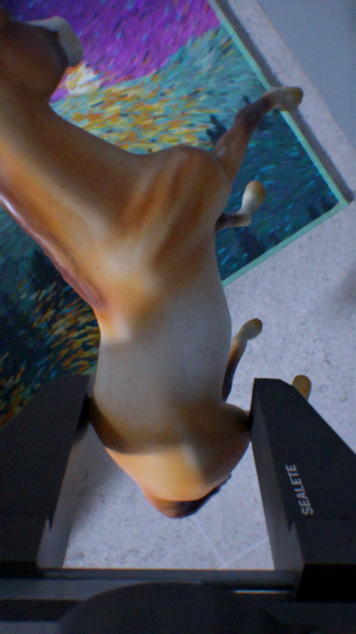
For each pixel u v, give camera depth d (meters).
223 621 0.100
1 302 0.348
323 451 0.162
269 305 0.350
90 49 0.345
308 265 0.350
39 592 0.120
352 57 0.287
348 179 0.349
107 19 0.345
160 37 0.345
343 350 0.350
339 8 0.272
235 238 0.346
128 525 0.353
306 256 0.350
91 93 0.346
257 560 0.353
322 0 0.281
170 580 0.128
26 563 0.119
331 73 0.317
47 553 0.131
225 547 0.353
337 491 0.148
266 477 0.167
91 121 0.346
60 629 0.108
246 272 0.346
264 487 0.170
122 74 0.345
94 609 0.105
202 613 0.100
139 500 0.353
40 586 0.121
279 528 0.147
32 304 0.348
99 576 0.128
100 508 0.353
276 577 0.129
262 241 0.346
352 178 0.349
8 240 0.348
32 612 0.114
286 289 0.350
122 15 0.345
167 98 0.345
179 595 0.103
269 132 0.345
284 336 0.351
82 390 0.186
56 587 0.121
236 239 0.346
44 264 0.348
